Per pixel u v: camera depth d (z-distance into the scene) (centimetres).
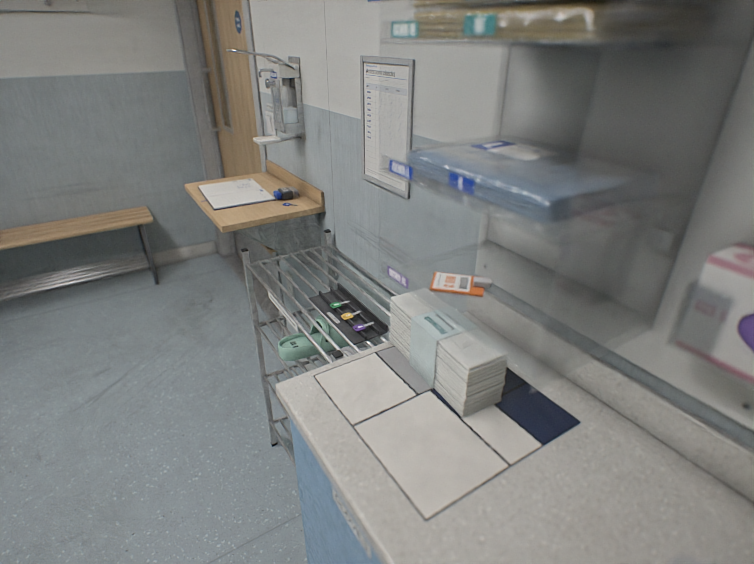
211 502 161.4
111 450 181.7
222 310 272.8
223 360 231.2
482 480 64.6
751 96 50.8
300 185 169.2
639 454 68.6
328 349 140.6
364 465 67.0
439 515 60.1
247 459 177.6
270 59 150.1
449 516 59.9
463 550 56.0
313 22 132.5
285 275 136.7
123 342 245.0
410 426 73.5
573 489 63.4
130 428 191.7
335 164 143.7
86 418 196.8
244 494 164.2
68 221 278.5
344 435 72.0
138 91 276.3
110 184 288.7
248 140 246.6
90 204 287.3
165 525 153.9
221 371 223.7
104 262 299.8
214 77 271.2
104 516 156.9
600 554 55.5
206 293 290.6
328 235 156.0
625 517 59.7
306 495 91.2
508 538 57.3
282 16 148.9
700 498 62.1
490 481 64.6
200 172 314.5
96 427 192.3
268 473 171.9
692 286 61.2
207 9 251.9
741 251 52.7
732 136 53.2
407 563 54.7
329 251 158.9
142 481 169.1
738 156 53.2
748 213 53.8
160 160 298.2
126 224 275.4
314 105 145.7
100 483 168.4
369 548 64.9
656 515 60.0
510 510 60.7
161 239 319.0
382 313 142.5
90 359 232.3
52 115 259.3
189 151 305.3
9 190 262.9
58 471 173.1
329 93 135.3
